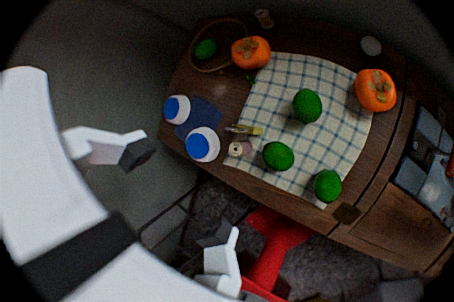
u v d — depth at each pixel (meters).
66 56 0.179
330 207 0.233
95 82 0.338
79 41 0.186
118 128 0.523
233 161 0.321
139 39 0.376
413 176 0.130
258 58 0.215
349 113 0.197
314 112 0.190
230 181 0.333
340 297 0.771
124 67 0.405
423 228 0.097
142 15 0.305
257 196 0.306
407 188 0.139
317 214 0.248
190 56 0.330
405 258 0.112
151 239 1.116
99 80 0.348
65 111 0.279
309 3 0.163
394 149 0.158
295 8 0.203
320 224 0.245
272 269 0.544
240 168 0.315
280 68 0.240
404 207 0.144
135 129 0.605
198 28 0.311
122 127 0.539
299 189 0.260
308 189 0.252
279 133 0.265
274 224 1.017
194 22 0.411
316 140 0.234
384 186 0.174
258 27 0.238
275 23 0.219
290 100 0.245
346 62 0.177
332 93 0.205
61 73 0.198
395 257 0.135
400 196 0.152
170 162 0.935
